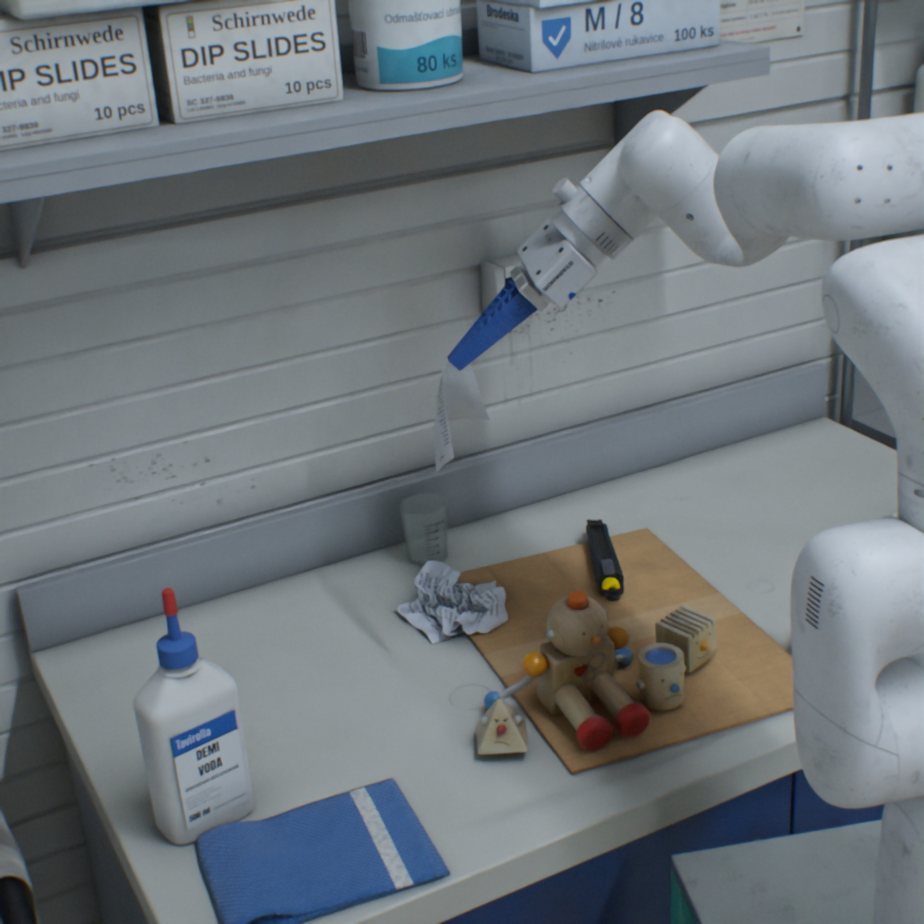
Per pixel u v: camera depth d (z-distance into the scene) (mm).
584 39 1485
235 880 1189
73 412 1536
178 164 1269
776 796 1413
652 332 1878
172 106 1324
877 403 2098
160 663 1213
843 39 1857
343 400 1690
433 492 1761
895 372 893
